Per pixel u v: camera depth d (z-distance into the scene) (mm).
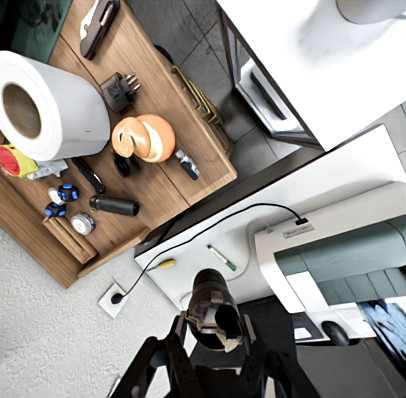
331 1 290
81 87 282
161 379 599
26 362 391
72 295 517
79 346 474
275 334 439
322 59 322
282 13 312
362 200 371
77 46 293
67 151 286
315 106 353
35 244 488
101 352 505
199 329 160
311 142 450
